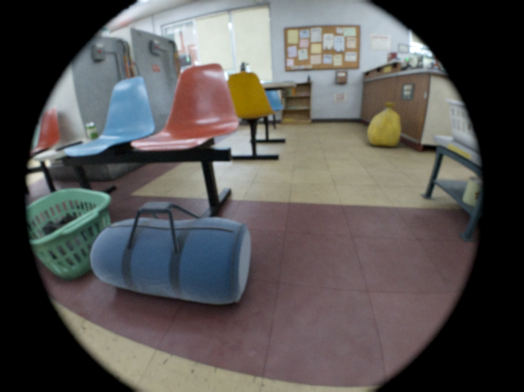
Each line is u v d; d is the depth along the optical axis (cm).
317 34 371.5
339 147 237.2
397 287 62.8
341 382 40.4
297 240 89.9
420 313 52.7
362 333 50.9
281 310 60.2
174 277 56.1
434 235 83.7
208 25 407.4
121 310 61.4
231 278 55.2
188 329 55.9
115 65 193.7
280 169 178.3
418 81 191.6
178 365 46.5
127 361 46.3
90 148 93.4
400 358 42.3
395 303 57.6
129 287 60.7
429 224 91.5
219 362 47.3
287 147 252.2
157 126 262.1
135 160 112.2
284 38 387.4
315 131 349.1
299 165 184.9
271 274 73.5
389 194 122.8
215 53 434.5
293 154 220.5
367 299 60.4
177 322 58.0
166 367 45.9
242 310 61.1
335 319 55.8
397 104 250.0
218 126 109.7
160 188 156.7
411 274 66.7
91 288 69.5
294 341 51.3
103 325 55.9
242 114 176.5
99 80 178.0
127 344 50.9
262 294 66.0
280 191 137.2
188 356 48.8
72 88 151.6
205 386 41.9
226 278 55.4
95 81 173.6
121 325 56.4
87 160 120.9
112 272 58.8
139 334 54.1
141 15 395.1
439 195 116.6
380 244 82.9
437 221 92.8
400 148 223.1
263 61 423.8
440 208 103.2
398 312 54.7
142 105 118.8
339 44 371.4
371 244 83.5
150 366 45.8
